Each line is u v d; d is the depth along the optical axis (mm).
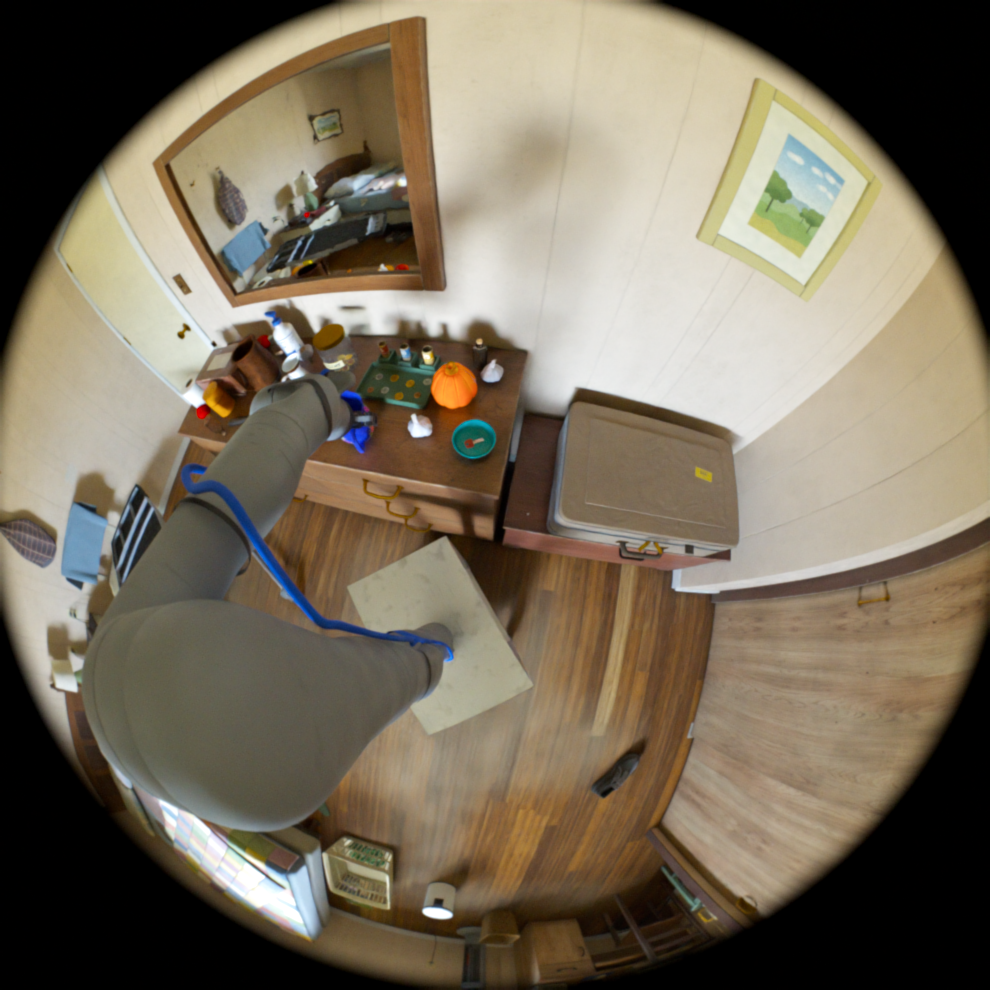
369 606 717
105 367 698
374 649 208
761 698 783
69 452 516
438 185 426
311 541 1468
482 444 756
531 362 932
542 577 1445
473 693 651
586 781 1059
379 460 743
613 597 1412
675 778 1017
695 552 933
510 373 841
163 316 709
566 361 895
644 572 1454
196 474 1577
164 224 300
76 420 543
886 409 330
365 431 700
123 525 717
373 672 169
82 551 604
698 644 1312
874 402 374
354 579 1413
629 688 1248
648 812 935
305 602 143
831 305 359
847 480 490
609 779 1019
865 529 401
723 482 873
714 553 992
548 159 347
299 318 833
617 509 838
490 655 686
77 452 589
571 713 1210
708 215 343
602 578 1445
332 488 1043
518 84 194
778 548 760
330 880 481
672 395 910
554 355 882
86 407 613
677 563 1206
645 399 969
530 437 1133
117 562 651
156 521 743
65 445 473
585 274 595
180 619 52
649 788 1009
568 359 885
